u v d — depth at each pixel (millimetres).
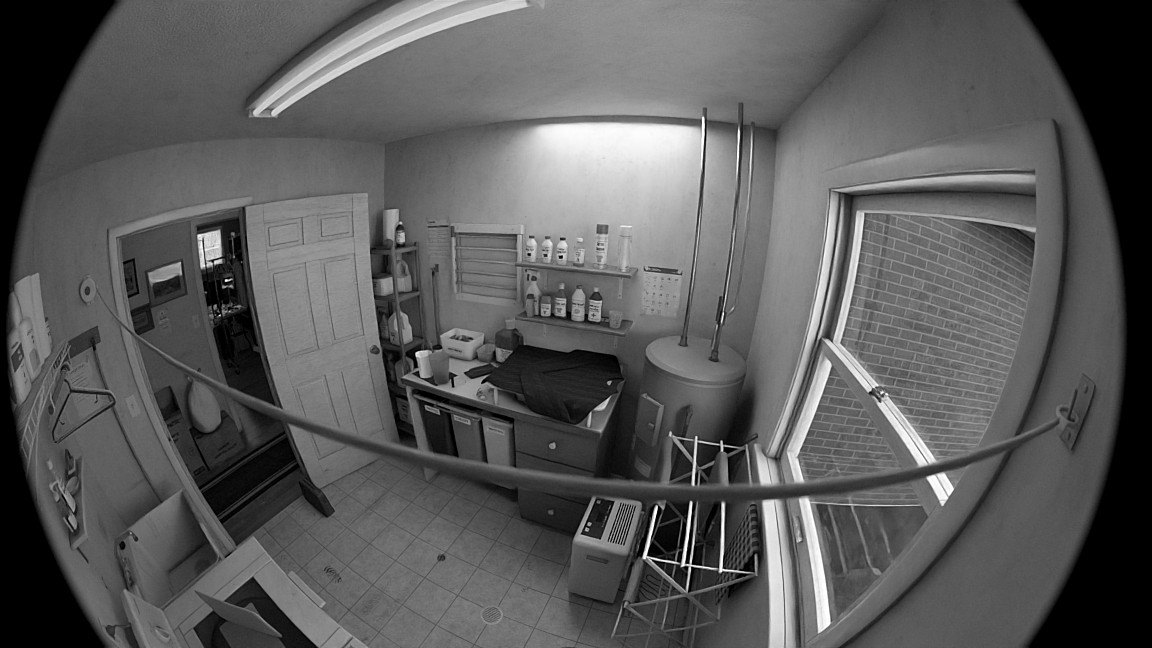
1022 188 119
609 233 1909
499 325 2353
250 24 336
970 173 208
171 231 1464
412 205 2302
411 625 1246
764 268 1668
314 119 1269
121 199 524
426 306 2535
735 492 102
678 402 1473
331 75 710
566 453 1744
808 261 993
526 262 1929
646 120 1630
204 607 374
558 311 1983
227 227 5134
